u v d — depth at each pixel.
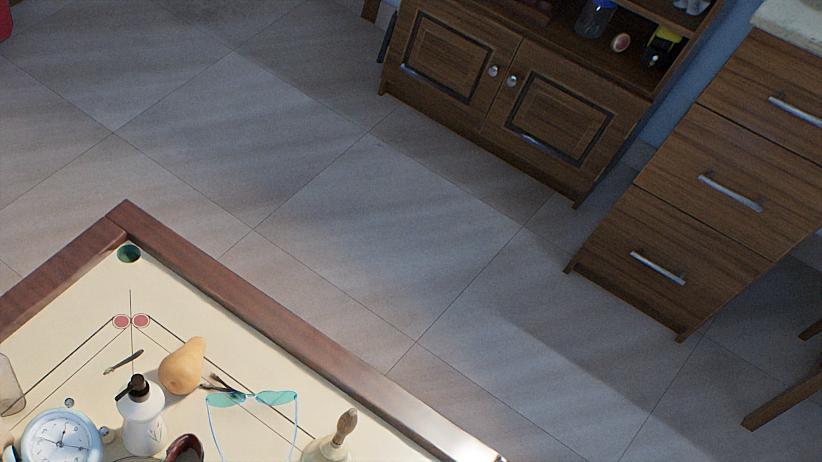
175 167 2.026
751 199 1.450
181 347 1.027
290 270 1.871
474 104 1.990
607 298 1.879
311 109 2.168
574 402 1.723
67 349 1.060
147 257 1.149
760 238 1.490
